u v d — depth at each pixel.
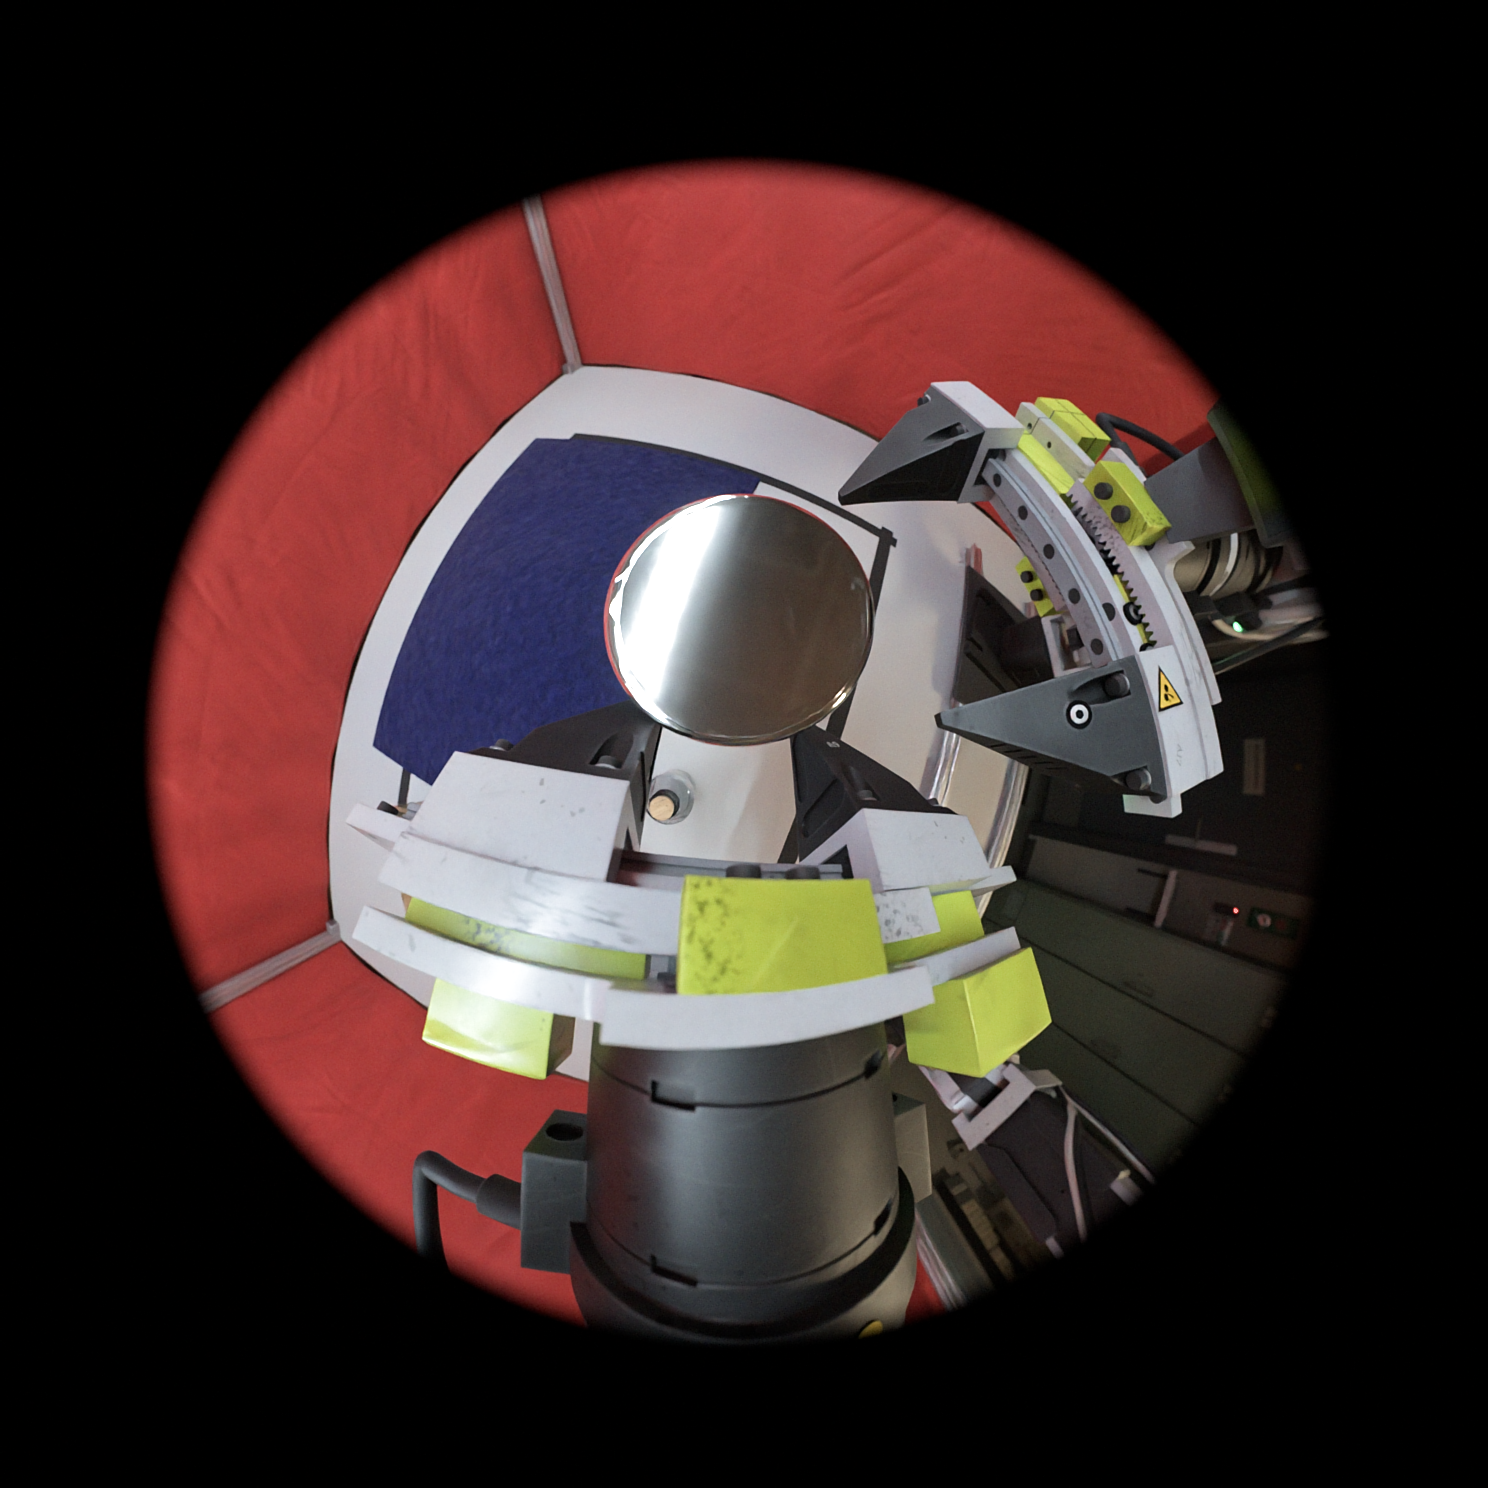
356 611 0.178
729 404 0.275
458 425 0.165
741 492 0.274
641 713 0.087
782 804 0.285
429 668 0.223
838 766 0.084
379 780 0.213
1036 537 0.061
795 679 0.077
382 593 0.204
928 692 0.311
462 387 0.127
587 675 0.254
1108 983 0.482
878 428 0.293
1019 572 0.085
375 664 0.209
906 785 0.083
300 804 0.144
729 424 0.275
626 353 0.222
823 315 0.138
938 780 0.302
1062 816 1.314
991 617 0.289
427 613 0.220
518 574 0.239
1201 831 0.440
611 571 0.255
